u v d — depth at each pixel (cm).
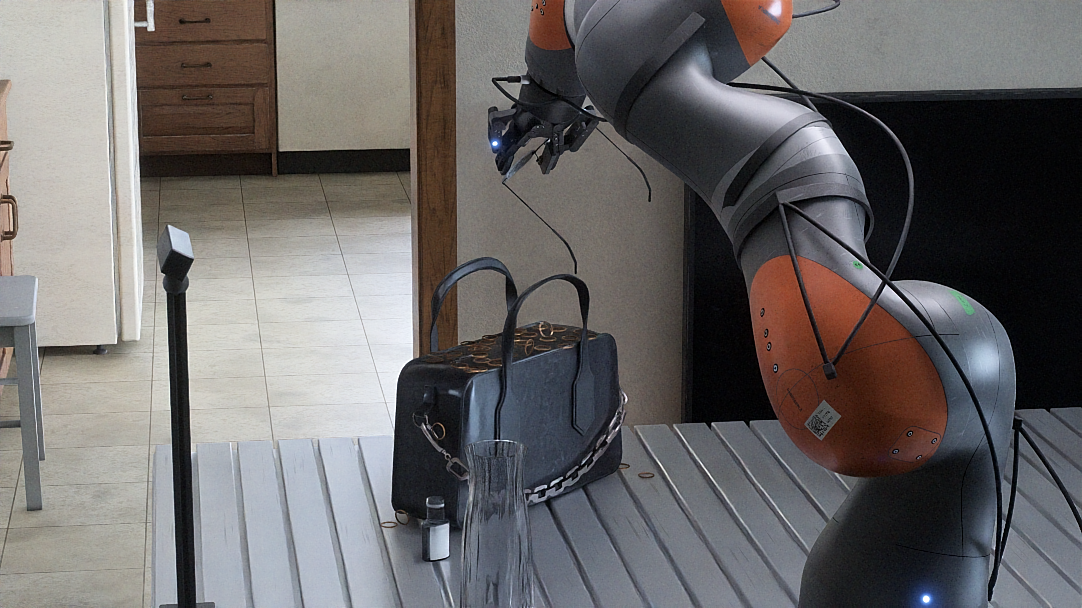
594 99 240.0
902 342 216.9
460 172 400.3
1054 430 340.8
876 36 404.8
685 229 390.5
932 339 217.8
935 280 396.1
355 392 665.2
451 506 297.0
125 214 692.4
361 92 961.0
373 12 954.5
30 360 559.7
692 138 232.9
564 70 283.1
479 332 406.9
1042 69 410.1
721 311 392.3
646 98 234.9
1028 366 401.7
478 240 403.3
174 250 253.3
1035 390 402.9
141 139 953.0
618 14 237.9
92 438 623.2
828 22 403.2
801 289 219.1
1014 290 398.4
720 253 390.0
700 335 392.7
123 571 527.7
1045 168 394.4
